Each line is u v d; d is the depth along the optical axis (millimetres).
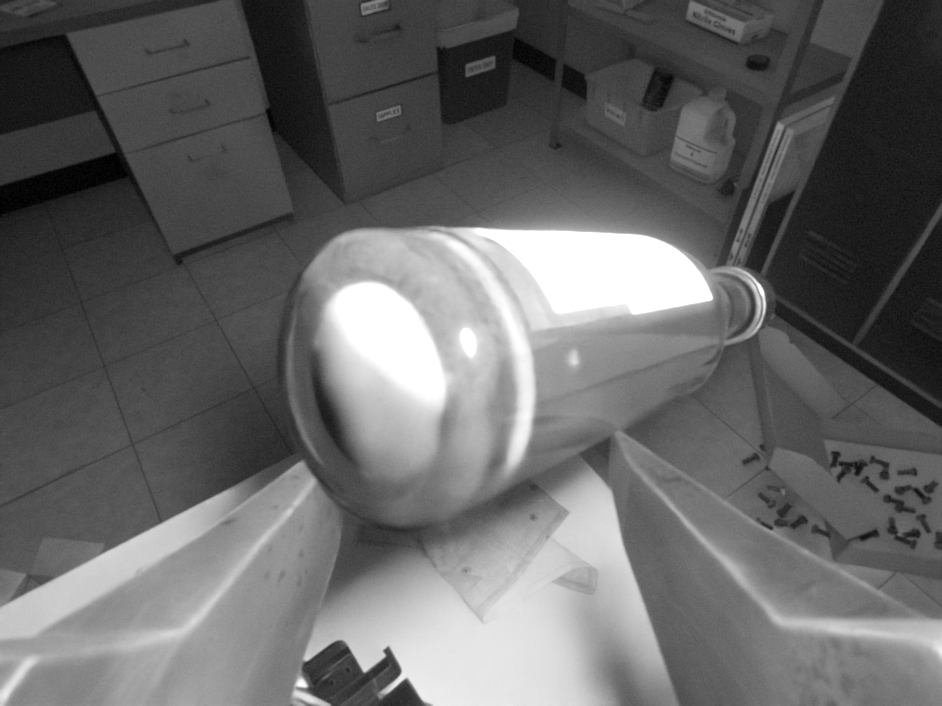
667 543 96
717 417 1546
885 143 1326
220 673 77
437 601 521
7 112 1925
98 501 1416
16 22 1405
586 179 2276
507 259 93
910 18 1196
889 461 1452
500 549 538
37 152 2125
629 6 1974
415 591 527
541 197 2203
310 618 104
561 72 2202
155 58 1581
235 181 1896
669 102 2233
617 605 516
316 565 106
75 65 1817
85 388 1641
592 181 2267
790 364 1329
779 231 1632
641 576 108
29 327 1799
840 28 1729
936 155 1256
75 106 2014
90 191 2269
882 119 1311
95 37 1486
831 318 1614
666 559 97
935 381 1457
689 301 134
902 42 1223
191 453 1499
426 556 546
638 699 470
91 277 1945
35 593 532
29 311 1844
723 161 1990
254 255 2007
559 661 488
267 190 1974
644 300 117
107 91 1565
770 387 1298
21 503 1416
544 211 2146
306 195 2234
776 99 1578
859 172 1396
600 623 507
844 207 1459
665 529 96
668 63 2254
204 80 1676
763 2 1876
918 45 1203
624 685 476
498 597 508
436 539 539
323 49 1790
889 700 54
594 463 1462
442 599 522
